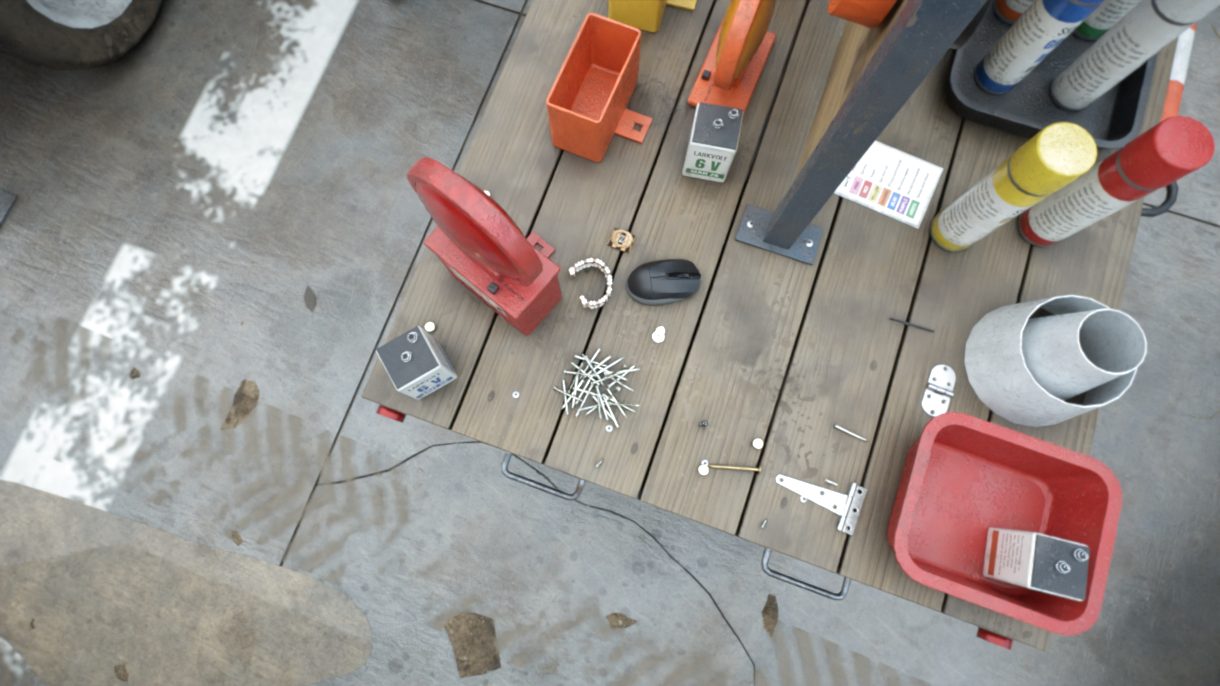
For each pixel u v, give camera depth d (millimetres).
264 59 1800
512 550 1521
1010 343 843
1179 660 1441
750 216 970
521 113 1018
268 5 1834
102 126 1769
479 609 1496
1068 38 1017
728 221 974
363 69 1786
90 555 1540
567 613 1490
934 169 982
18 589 1528
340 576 1518
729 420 914
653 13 997
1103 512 796
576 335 944
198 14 1834
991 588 852
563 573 1508
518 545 1523
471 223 663
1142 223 1646
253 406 1602
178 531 1547
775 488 894
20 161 1754
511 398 928
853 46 820
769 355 932
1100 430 1545
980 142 990
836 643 1464
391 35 1806
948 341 930
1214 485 1514
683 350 936
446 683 1466
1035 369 836
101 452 1589
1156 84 1003
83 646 1499
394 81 1777
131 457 1584
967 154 987
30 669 1492
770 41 1020
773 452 904
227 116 1767
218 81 1789
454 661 1475
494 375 935
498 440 916
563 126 931
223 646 1492
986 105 997
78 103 1785
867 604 1479
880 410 913
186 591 1518
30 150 1760
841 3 629
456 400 929
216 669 1482
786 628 1473
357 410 1596
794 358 930
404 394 932
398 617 1497
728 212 977
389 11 1821
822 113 889
